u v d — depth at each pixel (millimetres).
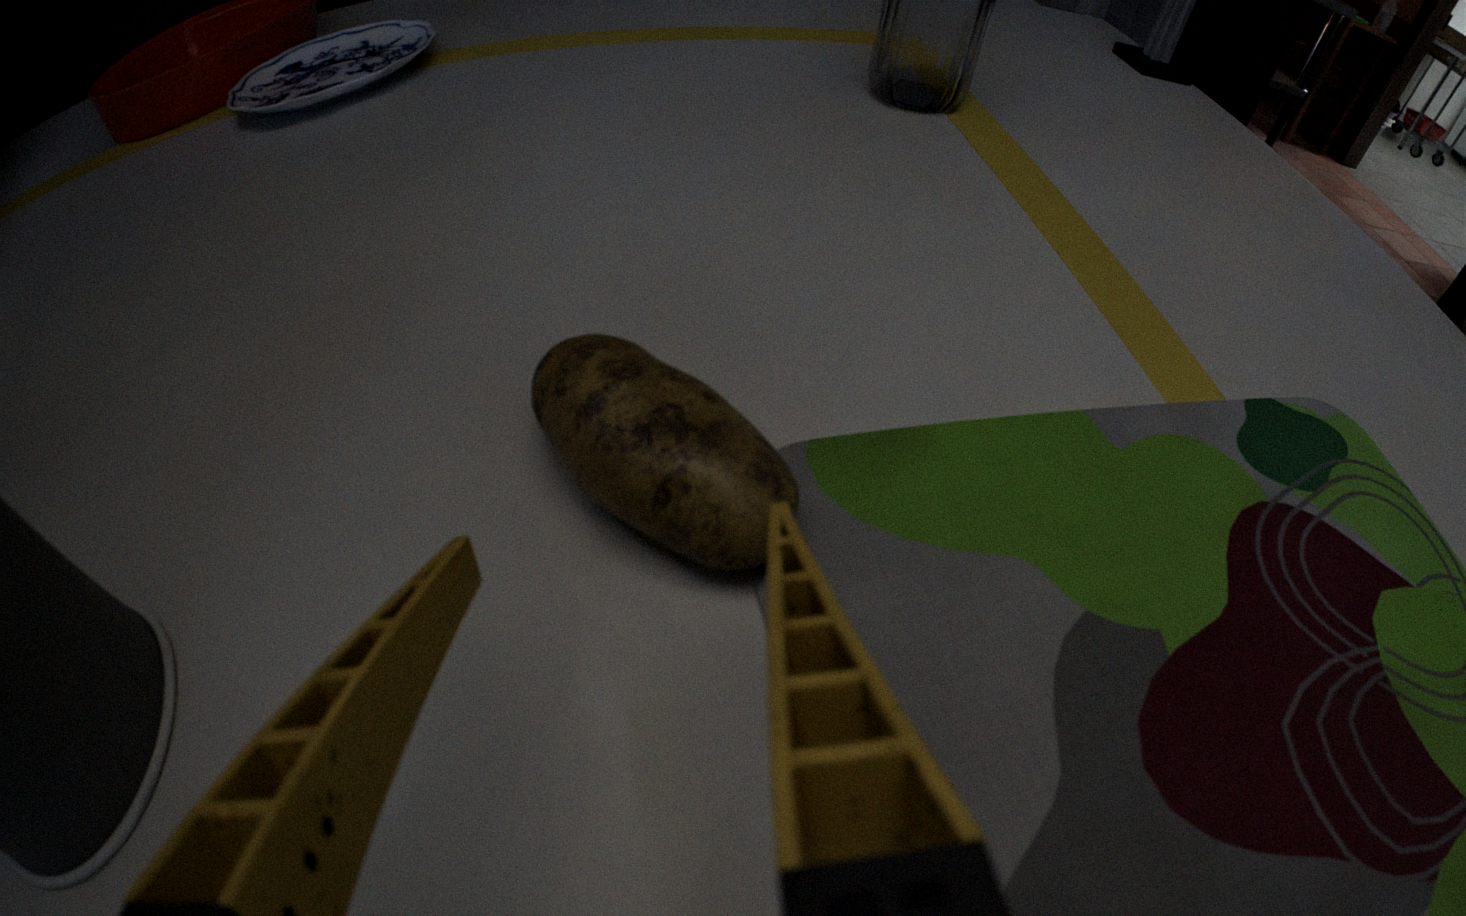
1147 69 564
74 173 180
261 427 166
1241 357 330
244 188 215
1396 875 205
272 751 73
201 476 151
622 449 170
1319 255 438
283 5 284
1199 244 387
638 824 155
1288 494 283
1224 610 239
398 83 291
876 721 96
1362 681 242
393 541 167
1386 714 237
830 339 256
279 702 134
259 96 245
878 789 87
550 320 224
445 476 182
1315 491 290
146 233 183
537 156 276
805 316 259
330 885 70
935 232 315
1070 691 206
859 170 330
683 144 308
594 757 159
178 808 110
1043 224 346
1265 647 236
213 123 235
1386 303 432
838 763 83
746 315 251
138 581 128
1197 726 212
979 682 199
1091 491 250
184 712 121
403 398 190
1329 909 192
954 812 77
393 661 96
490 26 353
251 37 228
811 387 241
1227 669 227
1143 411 282
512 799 147
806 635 108
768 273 268
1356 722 231
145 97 188
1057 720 200
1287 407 317
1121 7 1776
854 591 203
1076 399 276
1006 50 508
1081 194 379
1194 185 439
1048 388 275
